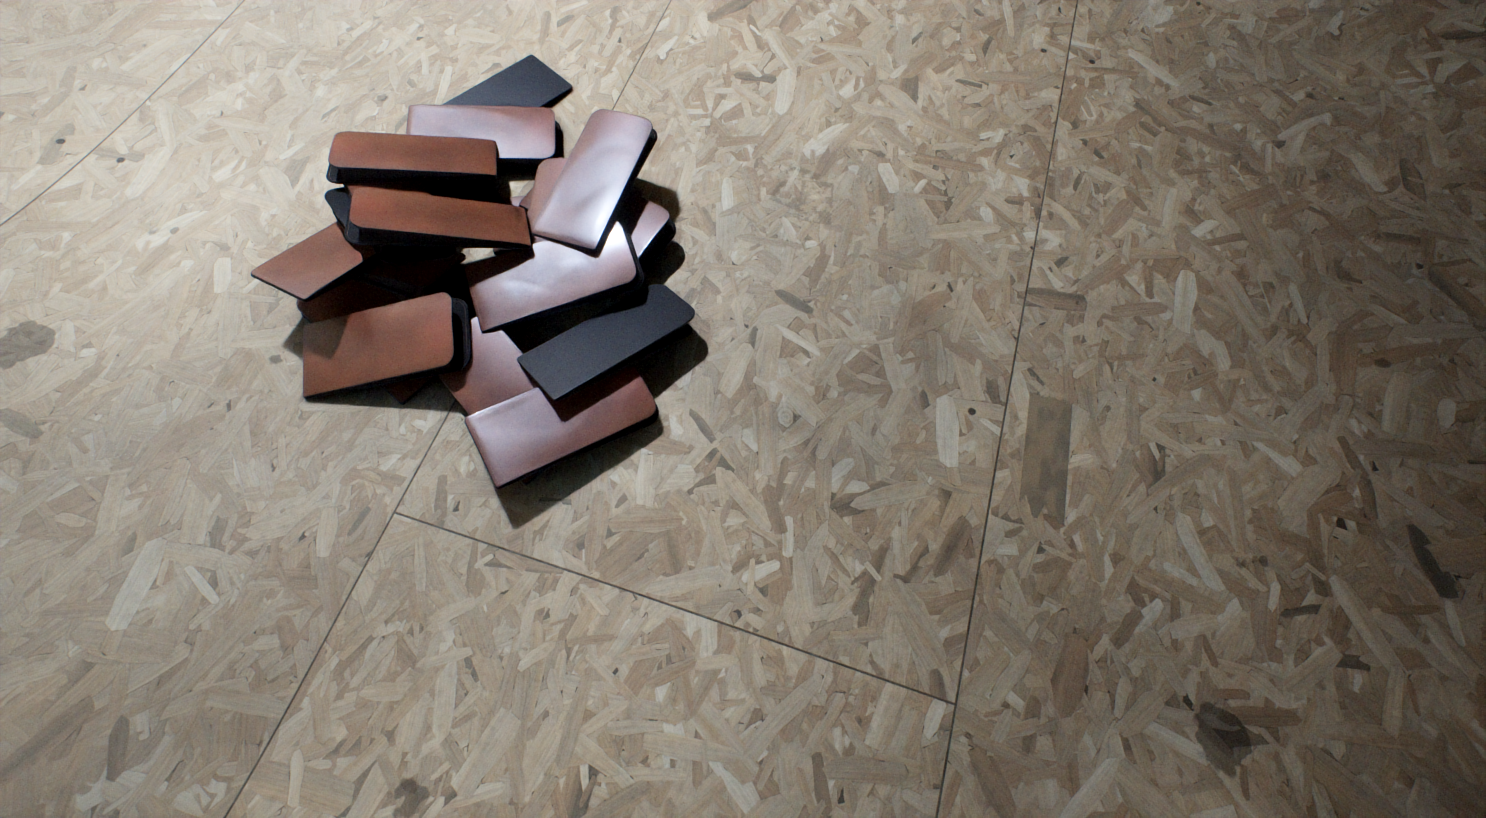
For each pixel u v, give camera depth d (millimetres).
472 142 993
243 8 1167
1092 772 719
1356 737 741
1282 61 1160
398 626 765
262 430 857
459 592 781
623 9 1187
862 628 773
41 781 707
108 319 917
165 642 754
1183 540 822
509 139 1018
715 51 1149
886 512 829
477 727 725
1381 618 791
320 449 848
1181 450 869
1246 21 1200
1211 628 781
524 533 810
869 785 710
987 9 1204
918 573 799
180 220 986
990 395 896
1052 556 811
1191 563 811
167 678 740
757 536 813
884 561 804
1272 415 892
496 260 903
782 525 819
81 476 829
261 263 959
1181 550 817
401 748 715
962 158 1063
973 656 763
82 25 1131
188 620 764
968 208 1023
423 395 881
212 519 810
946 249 991
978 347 925
